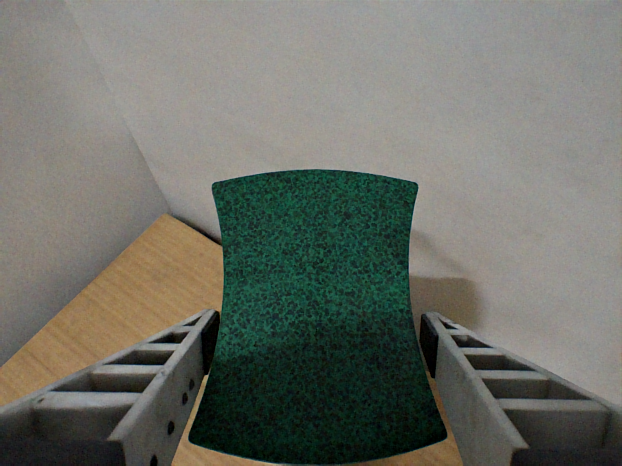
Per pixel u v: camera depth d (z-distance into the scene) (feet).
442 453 0.942
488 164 0.566
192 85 0.835
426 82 0.531
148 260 1.235
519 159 0.533
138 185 1.287
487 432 0.283
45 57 0.898
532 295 0.704
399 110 0.586
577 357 0.755
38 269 1.124
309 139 0.746
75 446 0.246
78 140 1.050
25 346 1.103
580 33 0.399
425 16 0.471
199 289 1.179
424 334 0.447
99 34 0.897
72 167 1.071
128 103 1.055
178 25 0.727
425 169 0.638
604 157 0.470
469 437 0.317
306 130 0.733
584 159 0.485
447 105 0.537
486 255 0.699
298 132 0.750
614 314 0.630
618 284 0.586
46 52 0.895
